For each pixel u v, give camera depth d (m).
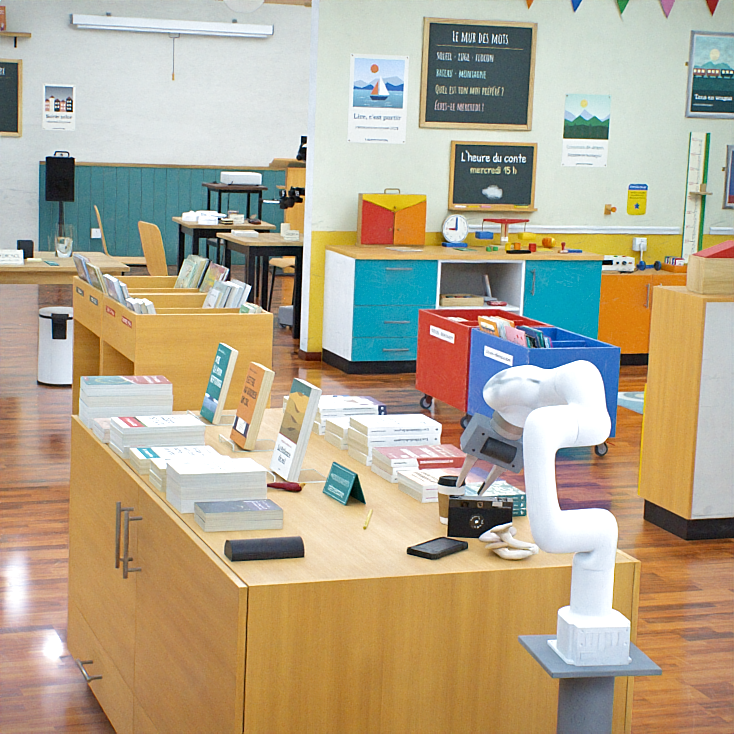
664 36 11.813
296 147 16.987
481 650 3.653
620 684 3.784
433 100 11.304
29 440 8.537
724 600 6.310
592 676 3.271
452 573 3.600
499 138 11.518
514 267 11.198
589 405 3.323
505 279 11.330
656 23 11.776
